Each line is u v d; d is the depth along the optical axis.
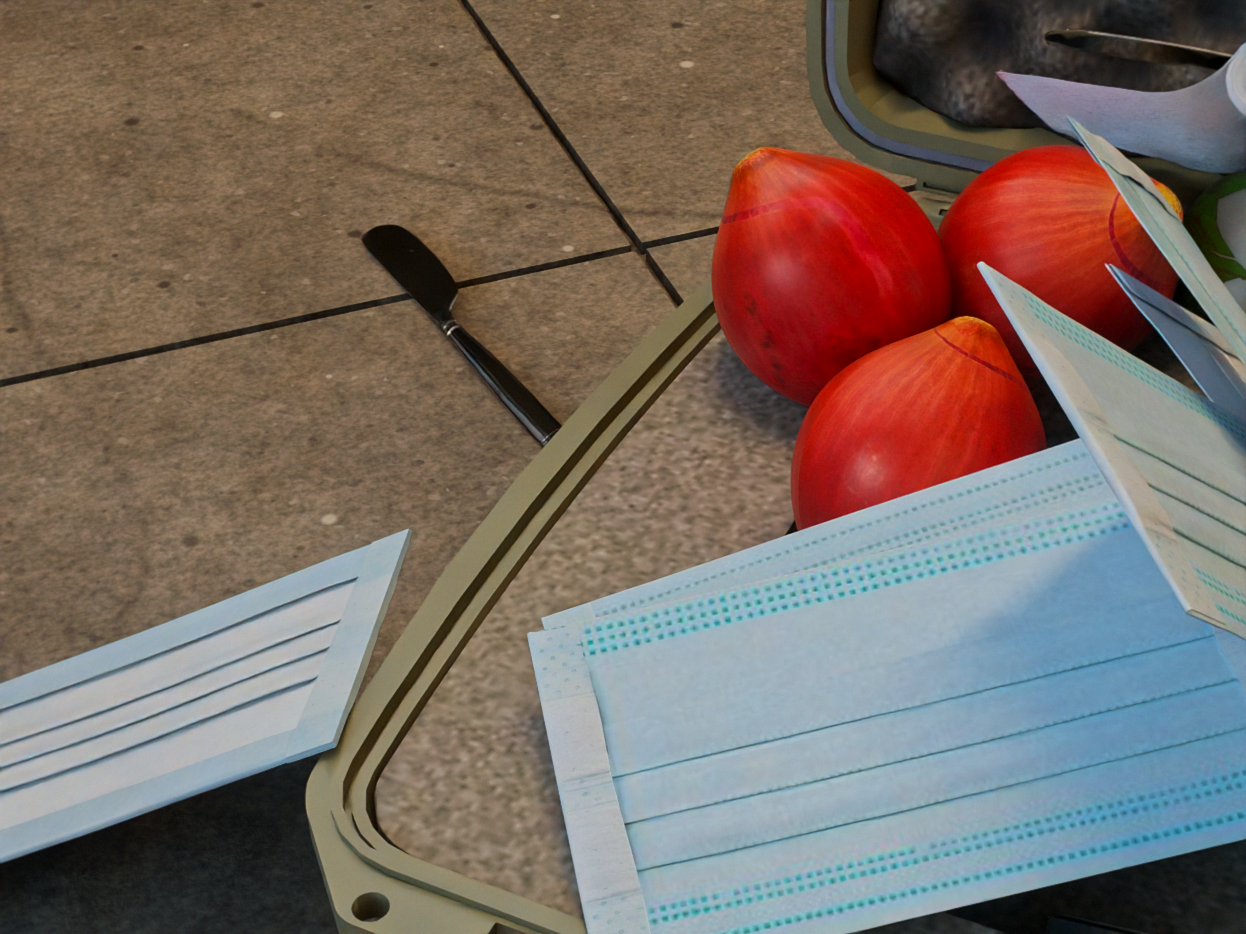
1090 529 0.523
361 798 0.515
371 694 0.543
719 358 0.662
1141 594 0.510
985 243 0.616
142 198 0.909
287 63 1.005
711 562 0.540
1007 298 0.445
